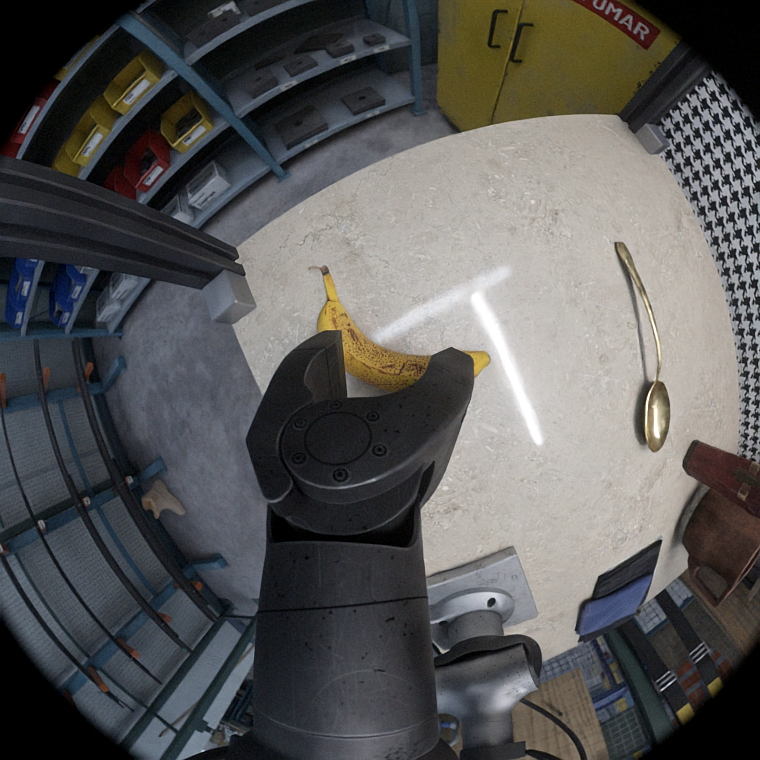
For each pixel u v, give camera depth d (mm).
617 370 215
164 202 909
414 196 219
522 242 213
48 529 422
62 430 829
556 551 245
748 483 84
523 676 117
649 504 223
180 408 1159
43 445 642
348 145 910
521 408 232
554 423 230
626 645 291
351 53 433
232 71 442
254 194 983
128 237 102
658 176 165
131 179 482
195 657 783
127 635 492
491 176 207
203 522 1246
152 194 587
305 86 737
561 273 212
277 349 251
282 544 75
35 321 660
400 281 231
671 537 221
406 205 221
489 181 208
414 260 227
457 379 126
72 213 52
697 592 242
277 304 246
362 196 224
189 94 396
